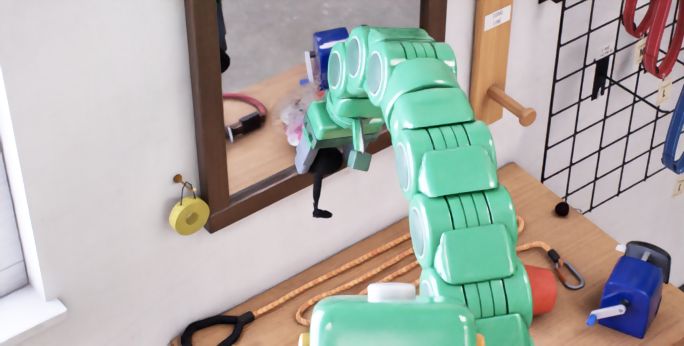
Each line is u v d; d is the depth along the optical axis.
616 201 2.993
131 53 1.952
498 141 2.607
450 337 1.271
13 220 2.054
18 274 2.118
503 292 1.542
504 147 2.630
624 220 3.059
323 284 2.421
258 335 2.335
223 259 2.309
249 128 2.161
